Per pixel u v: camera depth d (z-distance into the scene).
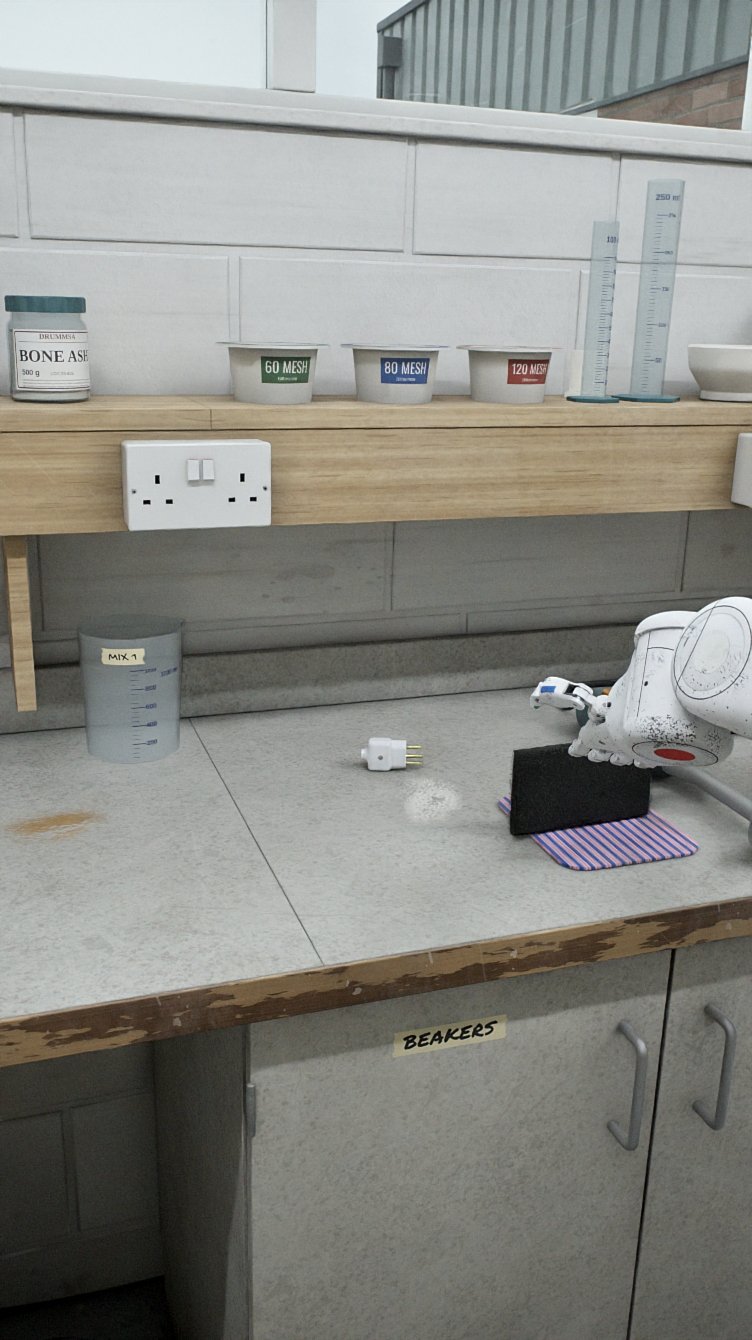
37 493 1.138
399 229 1.377
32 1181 1.591
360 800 1.213
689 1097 1.103
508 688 1.586
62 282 1.272
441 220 1.390
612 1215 1.116
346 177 1.339
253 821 1.157
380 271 1.385
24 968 0.890
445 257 1.408
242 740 1.375
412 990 0.936
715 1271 1.190
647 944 1.004
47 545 1.350
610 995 1.032
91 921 0.961
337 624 1.499
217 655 1.436
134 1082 1.598
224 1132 1.057
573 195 1.435
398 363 1.267
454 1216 1.048
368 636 1.519
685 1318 1.196
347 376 1.408
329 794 1.227
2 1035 0.828
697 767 1.213
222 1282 1.137
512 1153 1.049
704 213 1.500
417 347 1.254
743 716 0.709
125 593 1.396
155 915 0.973
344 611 1.497
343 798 1.217
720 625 0.742
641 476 1.355
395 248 1.382
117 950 0.919
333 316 1.382
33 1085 1.548
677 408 1.343
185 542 1.402
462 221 1.399
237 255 1.328
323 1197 0.992
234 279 1.334
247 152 1.296
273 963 0.906
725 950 1.063
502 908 0.998
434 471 1.268
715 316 1.549
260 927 0.958
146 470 1.123
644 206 1.470
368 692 1.517
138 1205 1.660
